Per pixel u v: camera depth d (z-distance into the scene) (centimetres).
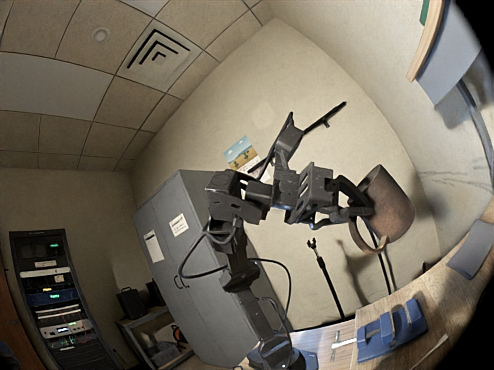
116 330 130.5
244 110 156.2
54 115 120.4
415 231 71.4
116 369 64.6
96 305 134.6
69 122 139.3
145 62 135.0
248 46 153.6
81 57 94.8
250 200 23.7
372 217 18.9
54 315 62.2
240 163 157.6
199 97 188.5
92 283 147.9
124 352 115.8
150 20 99.9
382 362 8.4
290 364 29.8
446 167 37.1
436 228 58.0
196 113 190.0
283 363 31.6
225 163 166.7
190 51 148.7
